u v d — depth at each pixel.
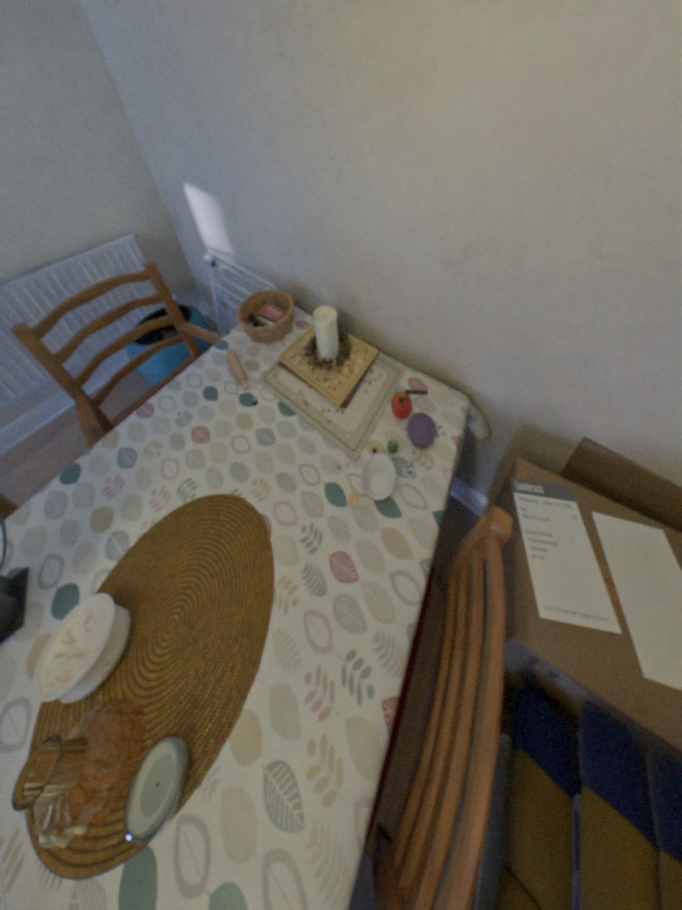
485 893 0.450
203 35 0.931
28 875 0.372
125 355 1.764
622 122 0.474
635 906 0.319
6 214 1.235
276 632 0.532
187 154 1.325
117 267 1.565
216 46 0.920
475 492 1.191
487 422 0.973
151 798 0.396
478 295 0.774
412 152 0.703
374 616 0.547
